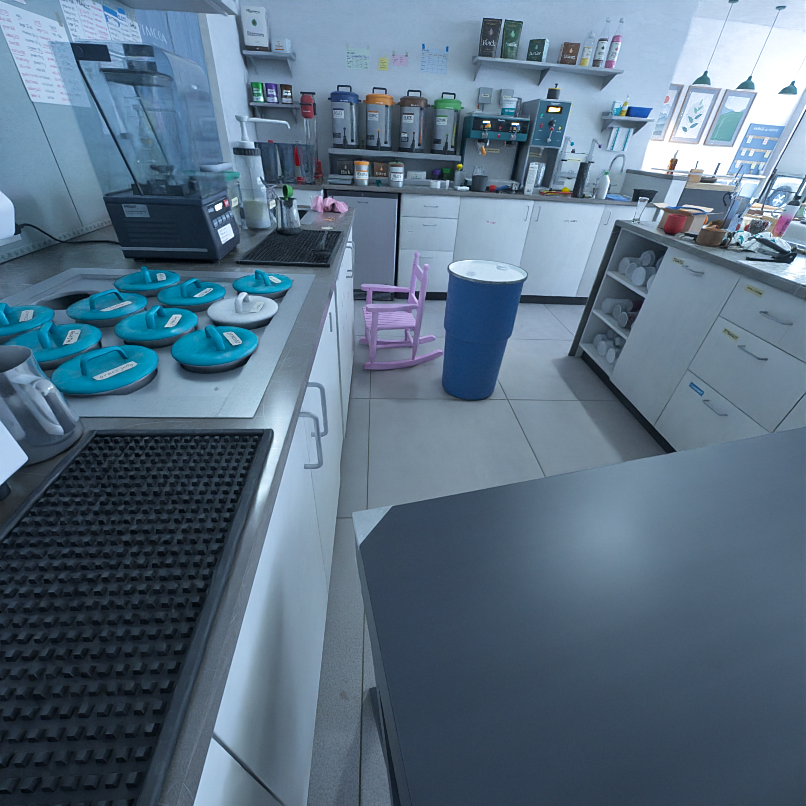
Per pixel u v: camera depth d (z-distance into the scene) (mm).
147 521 358
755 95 5723
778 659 400
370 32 2744
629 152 3295
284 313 782
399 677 372
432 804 300
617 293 2364
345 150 2977
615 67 2937
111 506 363
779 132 6047
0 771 214
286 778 568
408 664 382
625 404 2172
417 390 2196
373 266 3138
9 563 316
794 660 400
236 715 358
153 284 845
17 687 247
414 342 2314
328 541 1095
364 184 2803
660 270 1818
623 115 3023
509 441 1865
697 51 5398
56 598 295
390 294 3307
